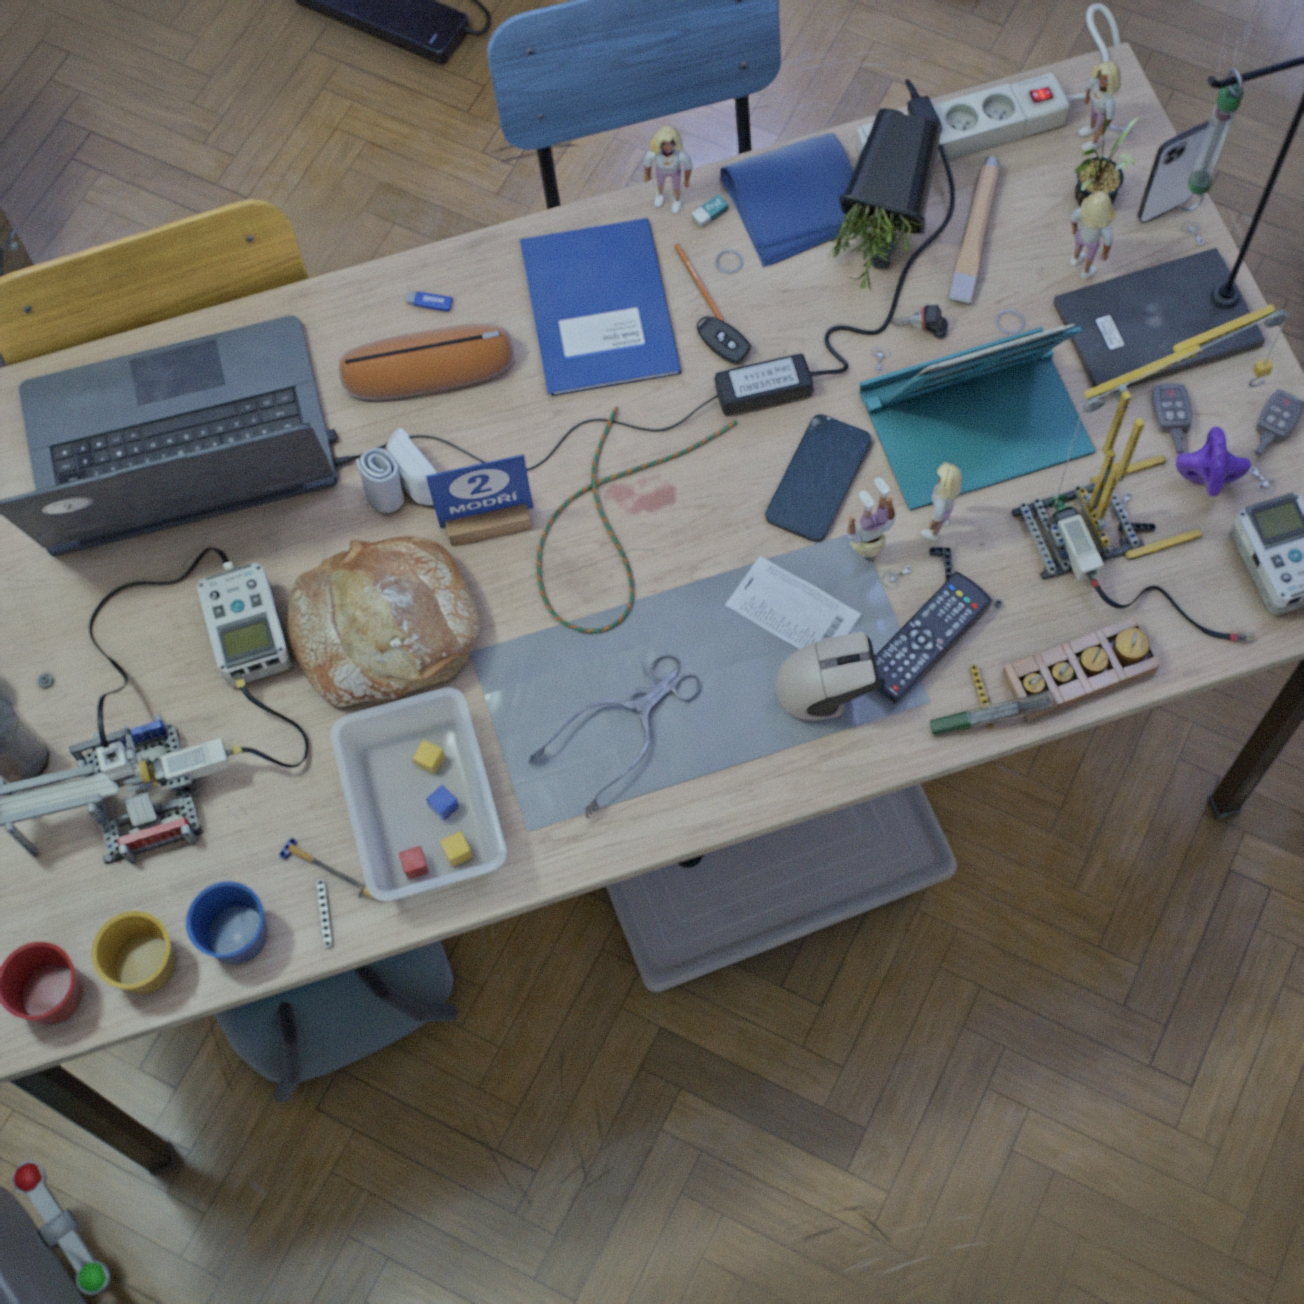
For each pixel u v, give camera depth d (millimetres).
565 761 2141
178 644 2210
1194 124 3325
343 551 2186
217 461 2085
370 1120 2713
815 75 3385
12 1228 2387
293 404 2311
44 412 2314
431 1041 2753
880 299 2363
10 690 2193
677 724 2153
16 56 3444
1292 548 2164
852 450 2273
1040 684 2141
